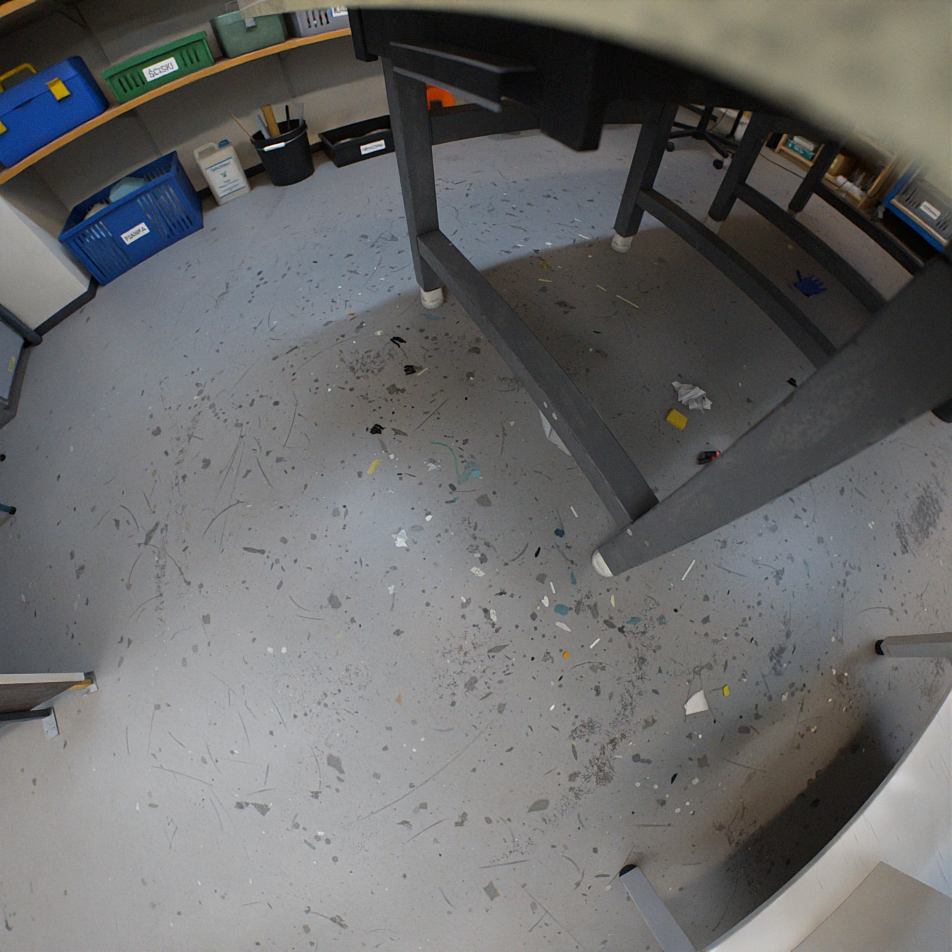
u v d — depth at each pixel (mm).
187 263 1166
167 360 960
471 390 881
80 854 442
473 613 695
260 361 935
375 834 532
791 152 1649
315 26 901
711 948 278
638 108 630
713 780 552
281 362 930
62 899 389
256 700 623
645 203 885
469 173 1330
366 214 1208
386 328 963
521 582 716
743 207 1317
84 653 631
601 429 559
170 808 518
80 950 346
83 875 423
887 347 133
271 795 551
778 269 1128
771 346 959
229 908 443
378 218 1191
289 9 134
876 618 648
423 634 680
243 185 1332
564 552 737
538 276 1042
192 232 1259
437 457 816
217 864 480
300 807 545
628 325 967
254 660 653
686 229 819
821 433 195
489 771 583
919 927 183
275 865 493
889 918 215
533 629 682
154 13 657
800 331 679
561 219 1177
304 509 774
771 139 1719
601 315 980
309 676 646
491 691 640
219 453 829
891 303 122
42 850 428
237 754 578
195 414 876
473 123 566
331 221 1200
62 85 558
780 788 529
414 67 210
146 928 397
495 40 159
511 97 185
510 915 466
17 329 956
